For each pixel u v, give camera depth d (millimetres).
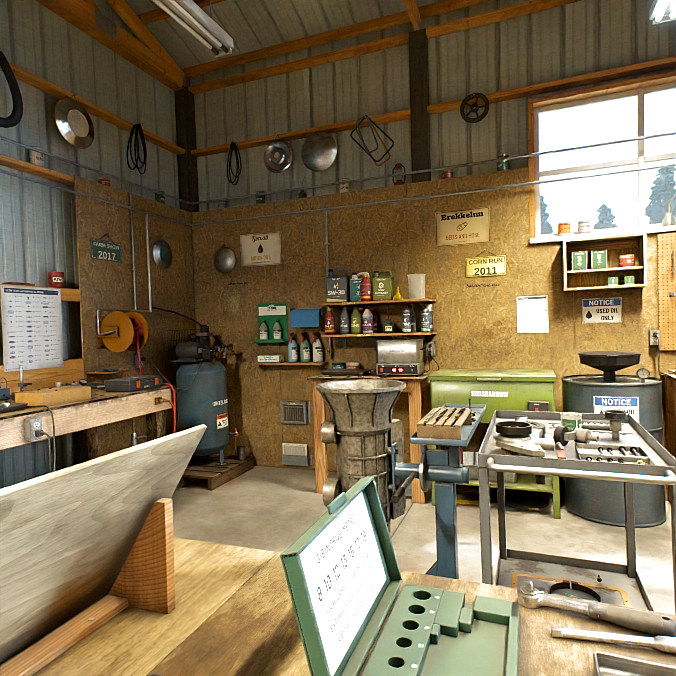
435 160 4230
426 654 659
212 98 4992
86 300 3776
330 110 4552
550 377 3275
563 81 3781
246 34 4606
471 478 3572
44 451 3592
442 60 4187
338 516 715
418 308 4178
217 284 4876
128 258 4175
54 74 3752
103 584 812
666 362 3565
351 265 4378
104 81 4181
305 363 4399
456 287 4062
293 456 4579
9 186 3401
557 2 3823
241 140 4890
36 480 546
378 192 4272
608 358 3257
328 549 662
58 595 710
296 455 4568
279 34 4592
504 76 4020
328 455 4509
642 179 3664
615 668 626
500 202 3925
